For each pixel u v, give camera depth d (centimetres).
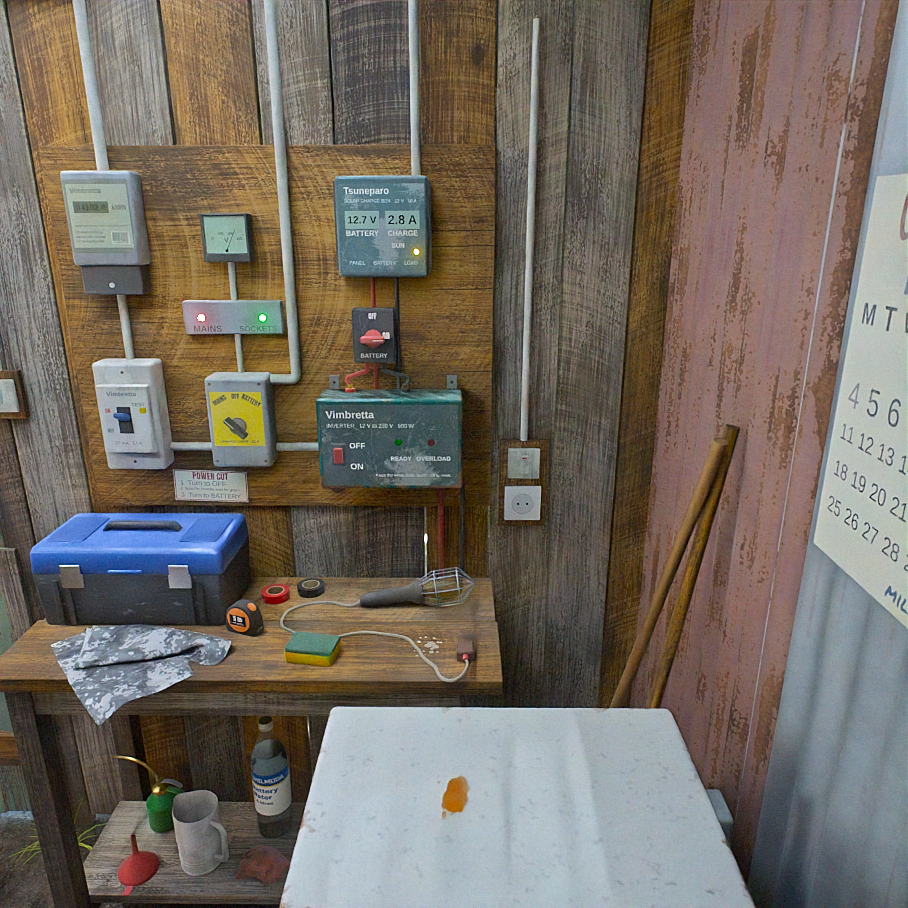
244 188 146.5
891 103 74.7
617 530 172.0
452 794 99.4
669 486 152.4
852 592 83.2
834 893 87.4
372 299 152.1
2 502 171.5
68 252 150.9
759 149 109.1
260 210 147.8
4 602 180.2
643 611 177.5
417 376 158.4
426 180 141.6
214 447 156.8
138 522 155.2
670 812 96.5
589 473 167.5
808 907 92.3
